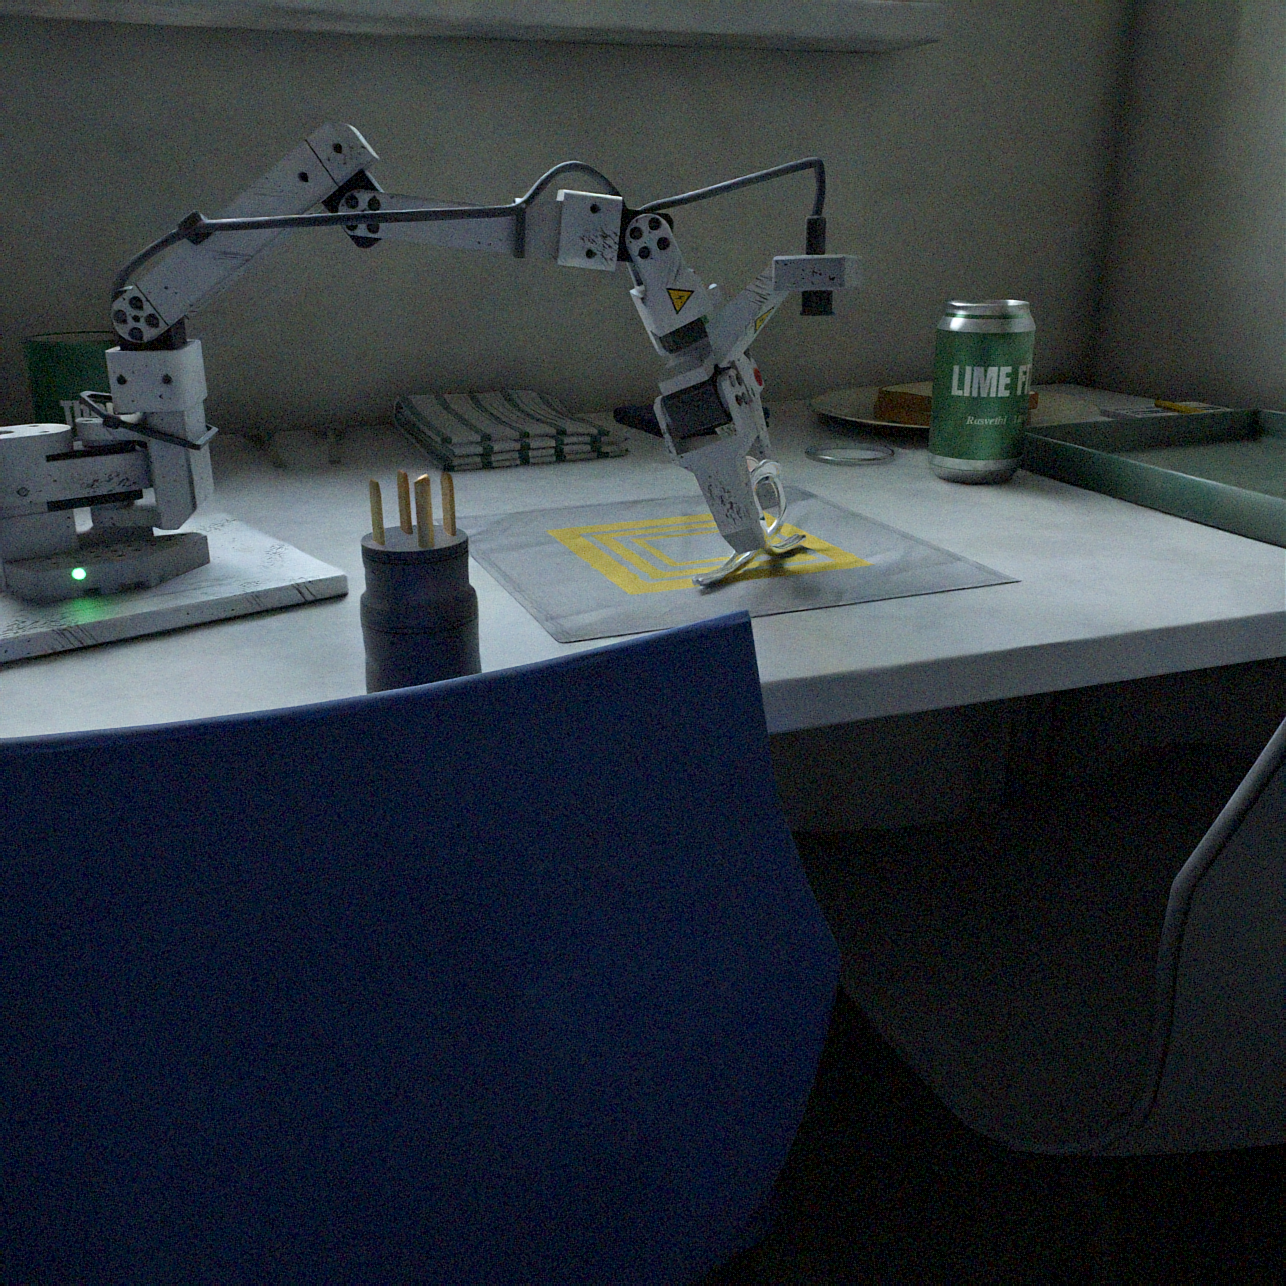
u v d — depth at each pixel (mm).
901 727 1428
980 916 853
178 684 516
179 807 307
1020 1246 1157
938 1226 1178
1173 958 510
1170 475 776
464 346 1124
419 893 346
